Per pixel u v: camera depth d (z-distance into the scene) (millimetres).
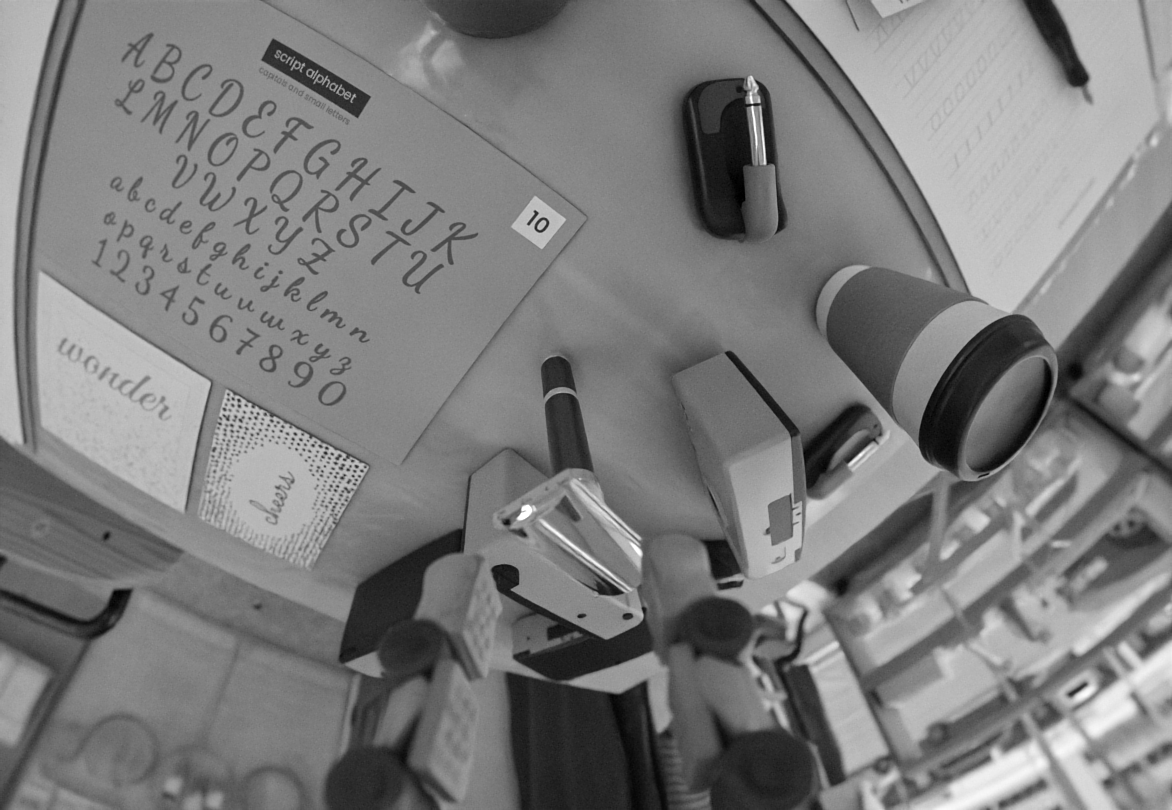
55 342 159
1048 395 107
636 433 233
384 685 1597
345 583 289
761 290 193
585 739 879
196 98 118
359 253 166
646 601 86
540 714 1045
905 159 152
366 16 116
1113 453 996
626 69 137
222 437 208
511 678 1223
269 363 188
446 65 131
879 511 304
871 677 1431
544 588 202
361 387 201
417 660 66
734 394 176
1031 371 103
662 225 173
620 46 132
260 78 120
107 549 276
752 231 156
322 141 139
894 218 174
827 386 228
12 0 67
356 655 234
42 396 175
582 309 192
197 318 170
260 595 1515
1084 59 111
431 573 86
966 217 167
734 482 162
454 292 181
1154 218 166
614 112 146
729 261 184
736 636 62
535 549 112
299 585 289
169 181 134
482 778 985
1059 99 126
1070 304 208
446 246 169
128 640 1297
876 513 305
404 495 244
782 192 167
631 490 257
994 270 185
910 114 140
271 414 204
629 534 117
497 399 214
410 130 142
